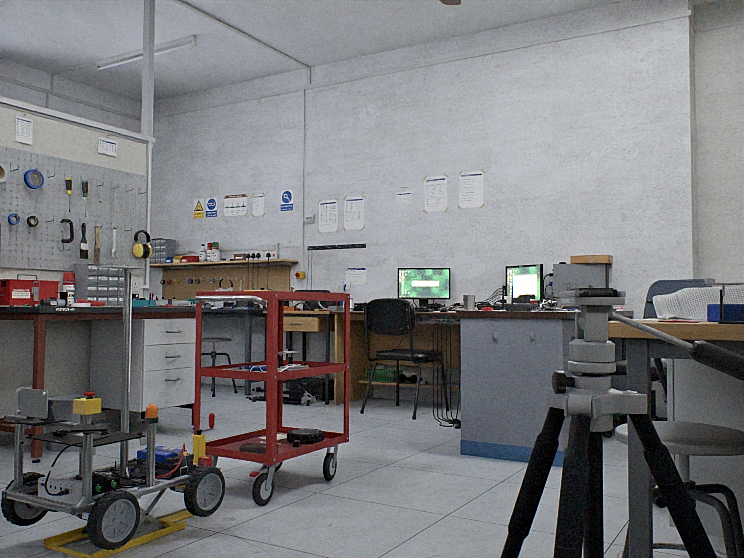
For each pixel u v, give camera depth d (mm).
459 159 5711
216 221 7063
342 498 2843
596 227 5123
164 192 7467
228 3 5171
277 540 2330
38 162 4081
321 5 5198
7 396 3910
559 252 5255
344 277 6239
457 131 5731
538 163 5368
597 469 768
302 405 5457
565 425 3472
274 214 6681
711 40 5099
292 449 2990
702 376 1913
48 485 2177
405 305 4929
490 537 2371
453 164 5737
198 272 7140
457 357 5544
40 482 2198
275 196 6684
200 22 5520
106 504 2032
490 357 3640
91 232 4385
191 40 5786
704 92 5108
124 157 4641
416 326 5743
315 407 5399
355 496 2874
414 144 5932
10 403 3924
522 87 5460
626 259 5005
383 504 2760
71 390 4262
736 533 1660
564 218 5247
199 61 6401
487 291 5537
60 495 2085
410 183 5935
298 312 5723
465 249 5650
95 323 4258
